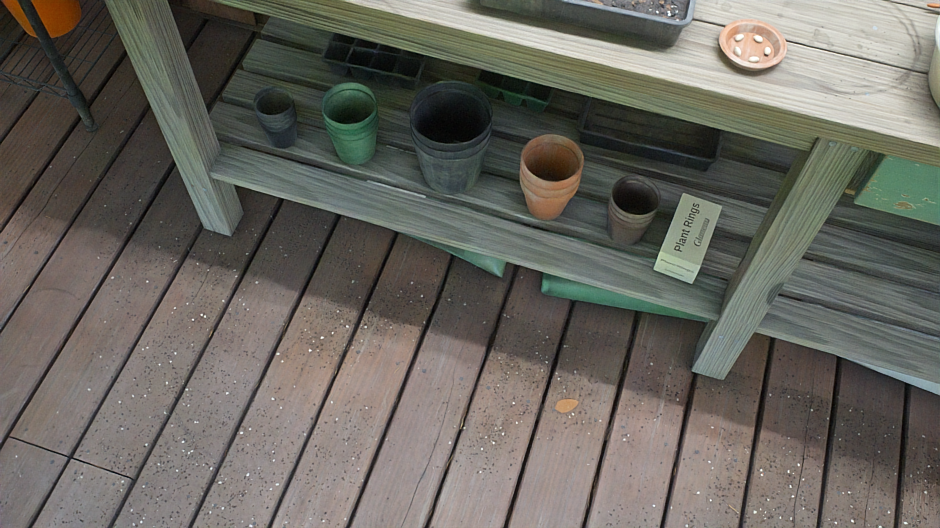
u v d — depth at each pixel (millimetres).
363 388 1888
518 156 1906
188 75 1685
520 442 1831
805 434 1848
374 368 1912
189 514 1747
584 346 1945
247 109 1962
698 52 1223
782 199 1392
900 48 1233
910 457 1827
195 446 1817
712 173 1890
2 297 1987
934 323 1715
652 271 1765
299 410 1860
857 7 1273
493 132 1955
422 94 1754
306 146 1912
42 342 1931
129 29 1533
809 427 1856
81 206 2119
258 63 2031
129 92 2297
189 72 1685
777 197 1443
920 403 1888
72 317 1963
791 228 1420
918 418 1871
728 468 1810
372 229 2092
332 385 1895
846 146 1238
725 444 1836
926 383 1864
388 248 2070
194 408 1859
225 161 1889
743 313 1666
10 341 1931
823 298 1740
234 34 2406
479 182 1870
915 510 1771
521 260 1777
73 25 2221
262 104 1852
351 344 1941
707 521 1755
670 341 1954
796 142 1268
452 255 2067
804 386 1903
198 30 2417
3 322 1959
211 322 1961
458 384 1895
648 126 1945
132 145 2208
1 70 2156
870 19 1261
